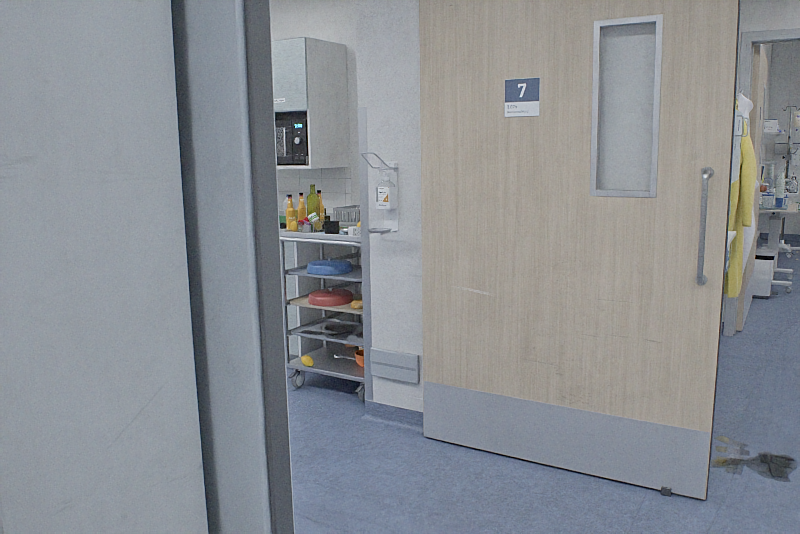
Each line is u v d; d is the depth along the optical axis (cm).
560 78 266.1
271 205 57.0
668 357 261.1
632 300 265.0
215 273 58.3
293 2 458.7
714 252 246.5
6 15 42.1
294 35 462.6
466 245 299.4
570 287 277.5
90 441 49.9
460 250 301.4
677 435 263.7
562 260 277.5
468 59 285.1
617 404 274.7
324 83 424.8
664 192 252.5
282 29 467.1
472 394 309.5
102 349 50.3
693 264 251.0
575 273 275.5
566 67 264.2
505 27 274.5
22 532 45.6
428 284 312.7
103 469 51.0
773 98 936.9
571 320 279.5
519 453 301.6
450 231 302.5
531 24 268.7
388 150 321.7
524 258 286.1
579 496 270.1
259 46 54.3
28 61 43.6
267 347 58.0
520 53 273.0
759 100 489.4
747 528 243.1
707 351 253.1
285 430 60.9
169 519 57.0
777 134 738.9
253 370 57.8
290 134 426.4
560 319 281.9
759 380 396.2
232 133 54.8
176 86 57.3
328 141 433.1
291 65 413.4
